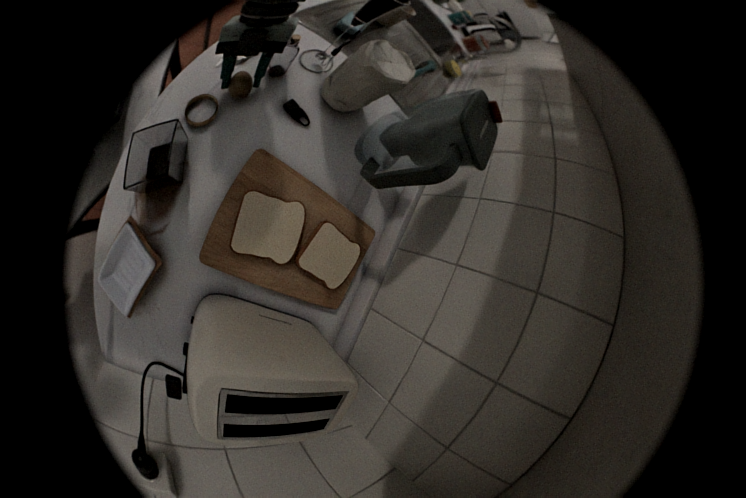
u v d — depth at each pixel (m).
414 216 0.418
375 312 0.418
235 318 0.197
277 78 0.146
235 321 0.191
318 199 0.293
